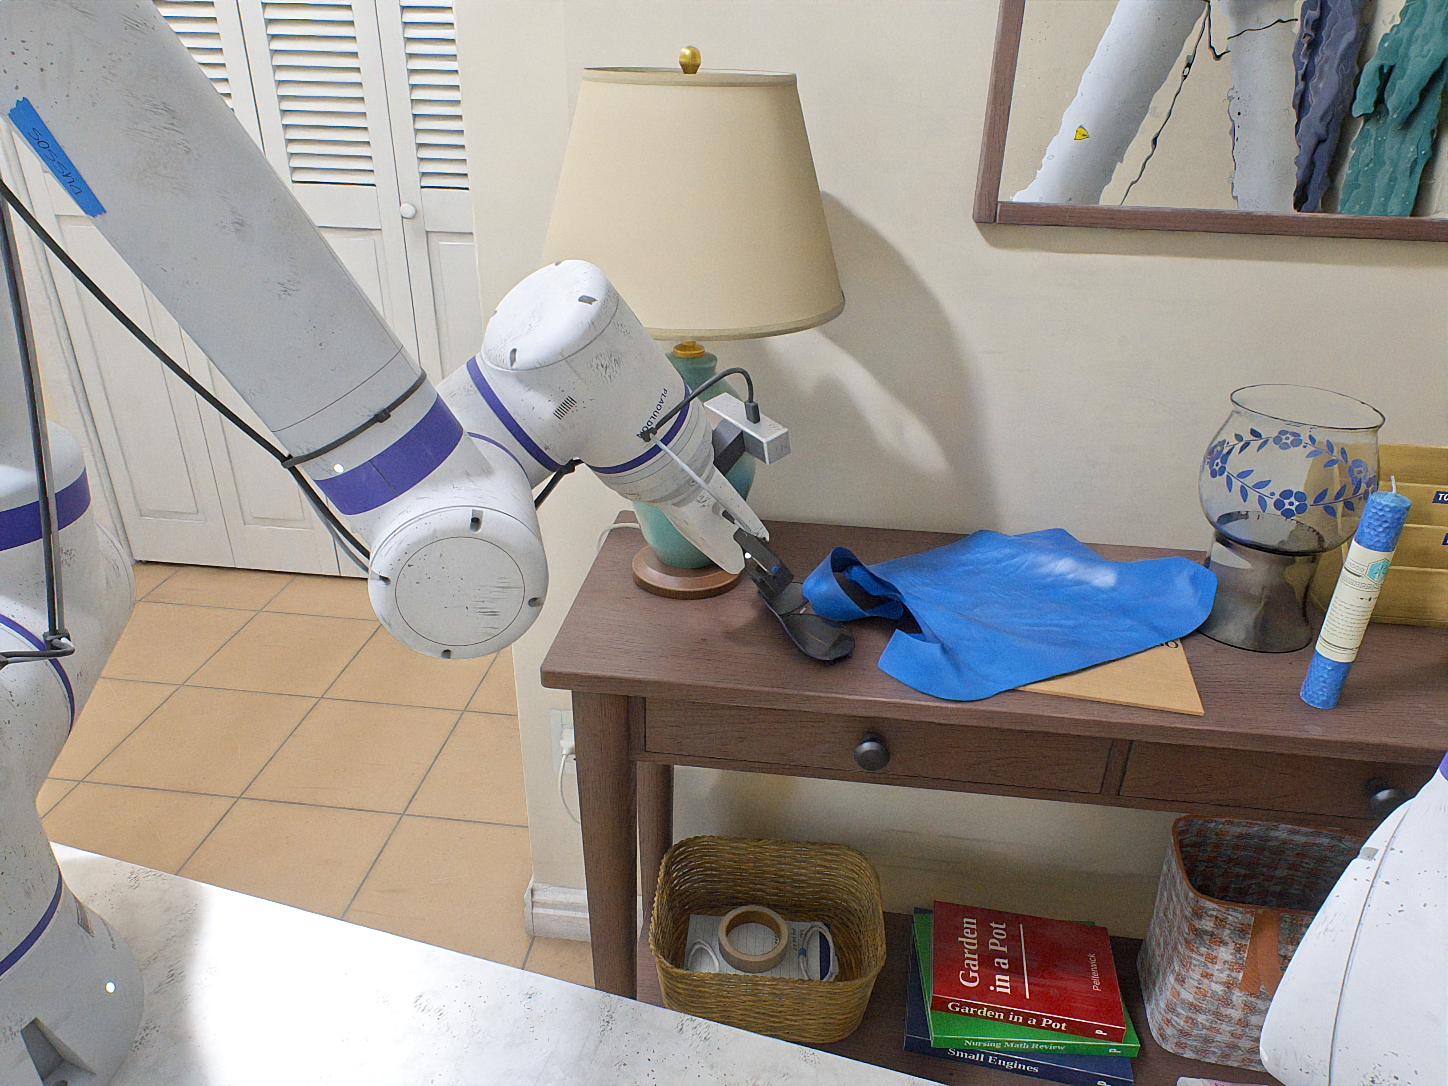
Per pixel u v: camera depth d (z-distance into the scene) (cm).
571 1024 65.9
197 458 255.7
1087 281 108.2
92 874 76.6
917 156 104.5
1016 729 89.2
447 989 68.1
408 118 211.4
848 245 109.4
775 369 116.8
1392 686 93.0
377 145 214.7
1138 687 91.2
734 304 82.8
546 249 90.0
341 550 263.3
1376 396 110.1
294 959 70.1
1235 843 129.1
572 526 129.6
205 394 51.6
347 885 172.6
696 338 82.7
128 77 43.6
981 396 115.4
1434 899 41.5
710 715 97.2
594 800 102.2
